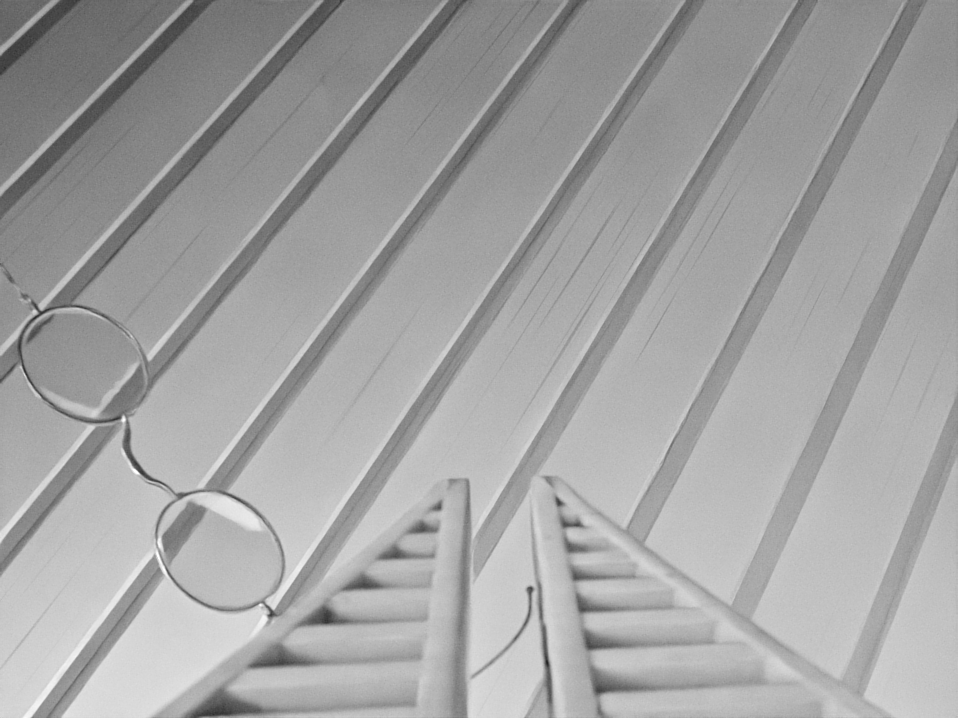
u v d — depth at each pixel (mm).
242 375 436
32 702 375
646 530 441
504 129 504
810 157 519
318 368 441
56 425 418
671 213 500
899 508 445
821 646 416
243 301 450
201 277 453
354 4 526
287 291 455
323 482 421
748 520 435
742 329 488
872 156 524
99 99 489
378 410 437
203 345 440
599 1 546
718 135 523
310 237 467
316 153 487
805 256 494
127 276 449
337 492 420
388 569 124
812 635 418
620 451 441
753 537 432
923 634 423
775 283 501
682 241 489
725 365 479
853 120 549
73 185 464
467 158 510
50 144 473
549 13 539
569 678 99
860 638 433
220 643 391
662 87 527
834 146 540
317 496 418
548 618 114
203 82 496
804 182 512
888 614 433
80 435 417
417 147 494
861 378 470
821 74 543
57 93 484
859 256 497
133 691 380
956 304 492
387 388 441
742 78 535
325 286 458
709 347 467
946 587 433
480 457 433
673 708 95
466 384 446
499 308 465
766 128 523
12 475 408
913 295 492
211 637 391
